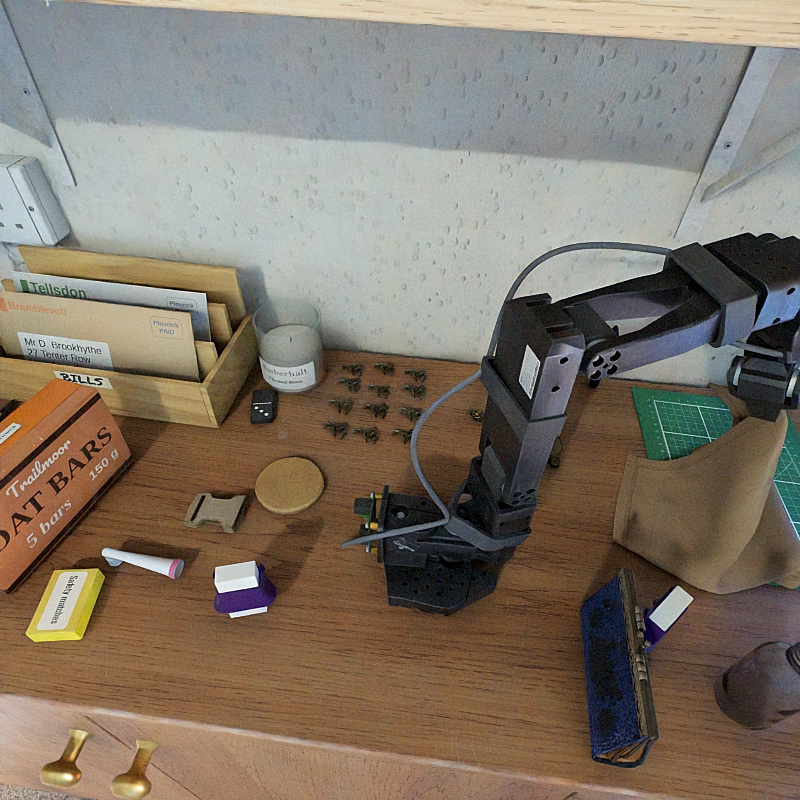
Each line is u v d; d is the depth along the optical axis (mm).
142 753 448
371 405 582
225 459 527
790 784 347
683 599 374
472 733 361
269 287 629
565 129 470
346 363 641
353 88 468
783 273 280
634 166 485
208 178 543
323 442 548
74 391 448
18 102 513
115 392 539
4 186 541
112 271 585
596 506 502
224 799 655
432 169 509
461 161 500
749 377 357
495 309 612
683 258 301
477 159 497
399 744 355
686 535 469
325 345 682
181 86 484
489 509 371
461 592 419
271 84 474
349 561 451
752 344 359
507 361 309
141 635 401
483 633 411
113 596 422
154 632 403
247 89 479
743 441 446
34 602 416
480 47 435
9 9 458
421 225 551
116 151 535
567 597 435
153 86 487
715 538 445
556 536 476
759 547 462
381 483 512
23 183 536
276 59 459
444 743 357
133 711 364
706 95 439
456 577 428
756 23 203
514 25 212
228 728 359
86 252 578
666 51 422
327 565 448
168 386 521
